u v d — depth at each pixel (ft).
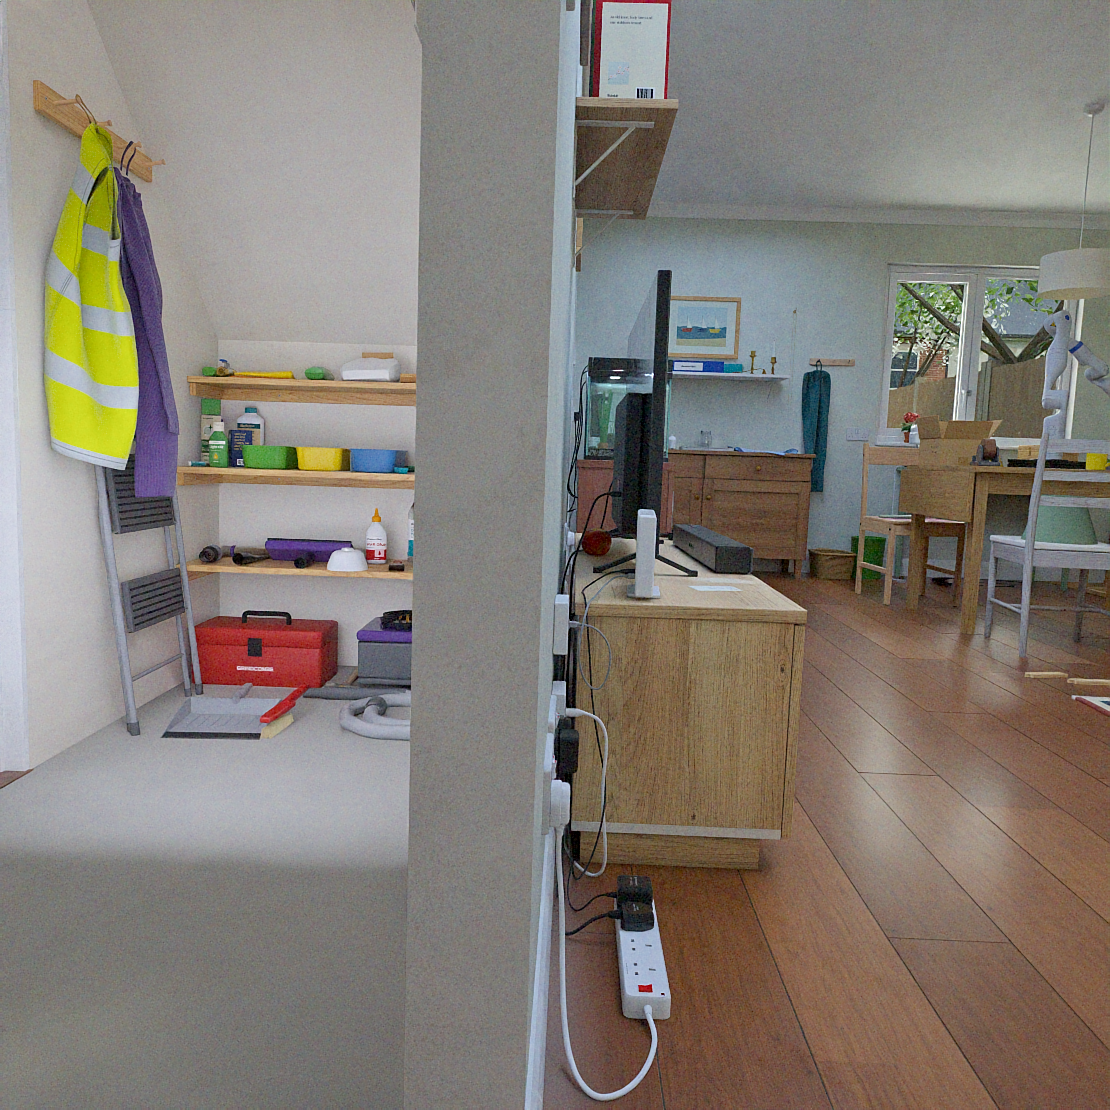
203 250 8.523
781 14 10.833
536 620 2.474
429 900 2.570
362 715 7.956
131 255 7.098
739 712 5.012
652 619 4.967
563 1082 3.372
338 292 8.860
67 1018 3.649
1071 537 11.587
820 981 4.090
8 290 5.962
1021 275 19.293
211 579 9.487
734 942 4.399
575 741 4.241
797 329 19.290
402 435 9.487
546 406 2.410
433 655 2.492
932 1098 3.354
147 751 6.836
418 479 2.440
